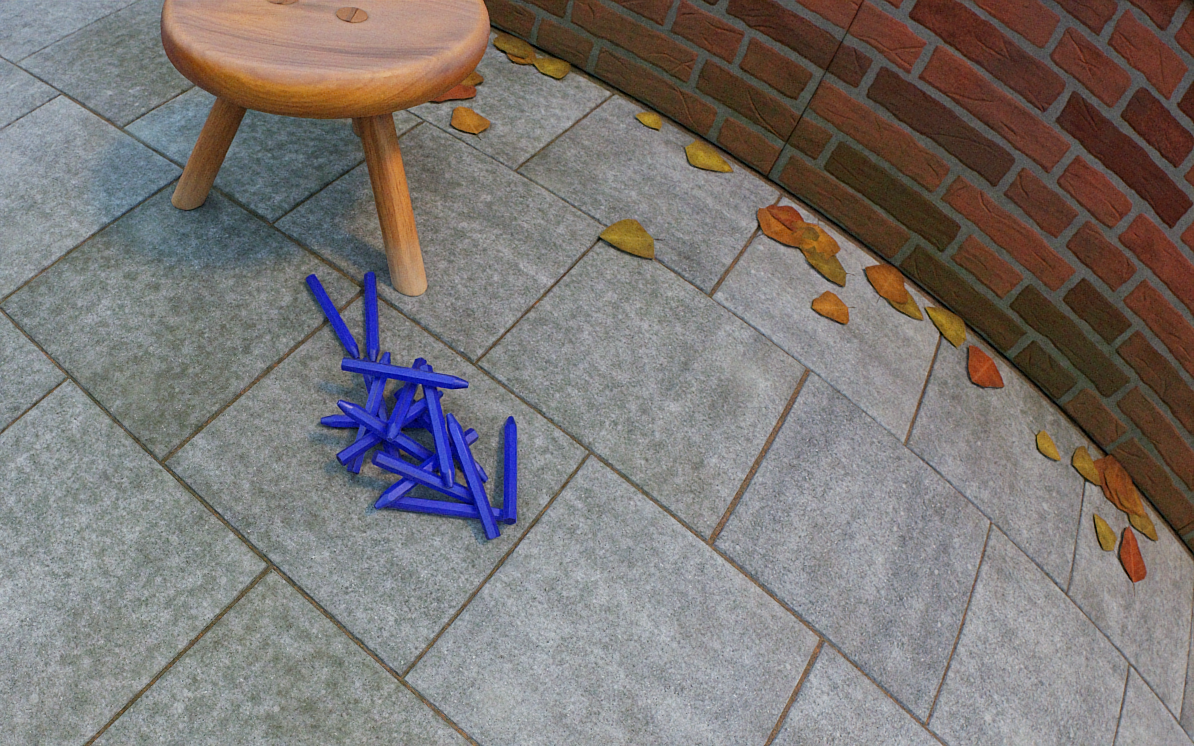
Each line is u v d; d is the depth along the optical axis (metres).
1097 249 0.594
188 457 0.683
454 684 0.589
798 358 0.764
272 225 0.835
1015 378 0.770
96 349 0.742
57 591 0.618
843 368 0.759
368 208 0.846
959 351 0.785
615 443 0.701
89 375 0.726
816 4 0.698
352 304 0.774
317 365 0.735
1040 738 0.545
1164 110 0.427
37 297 0.776
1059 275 0.657
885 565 0.640
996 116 0.612
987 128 0.630
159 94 0.959
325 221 0.833
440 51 0.561
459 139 0.923
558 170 0.896
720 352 0.760
